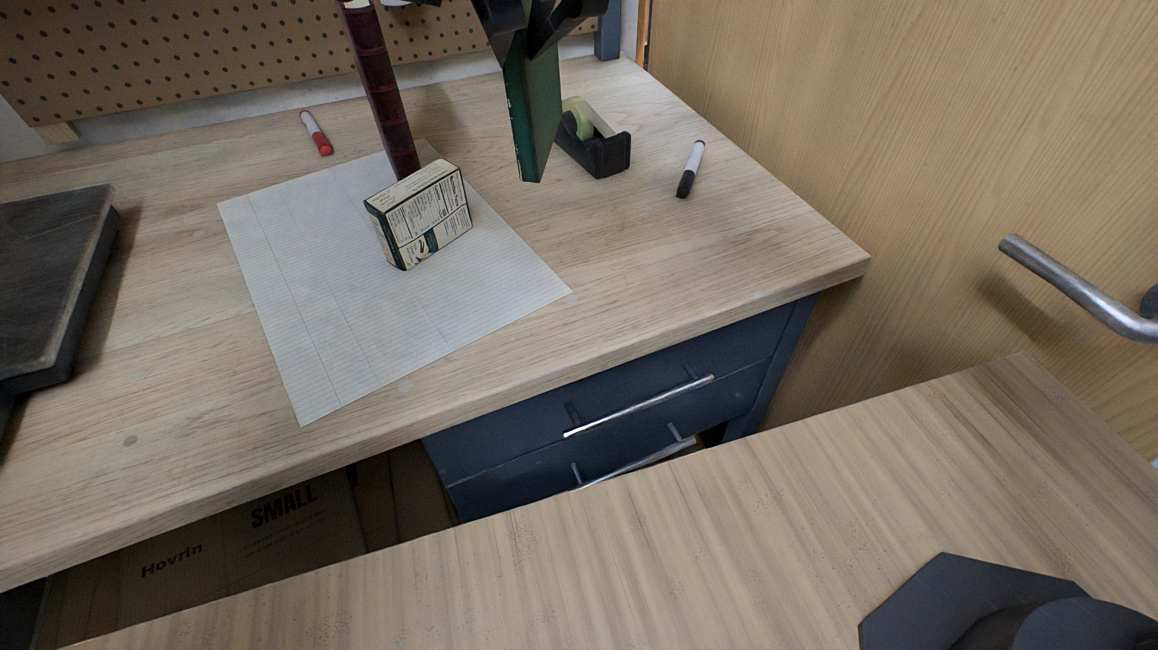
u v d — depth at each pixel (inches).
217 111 33.02
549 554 14.79
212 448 17.81
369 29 20.46
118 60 28.43
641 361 24.48
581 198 27.57
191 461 17.49
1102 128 16.35
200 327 21.52
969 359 23.01
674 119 33.36
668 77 40.36
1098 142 16.55
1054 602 11.04
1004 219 19.91
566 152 30.43
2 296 19.90
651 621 13.66
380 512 40.25
